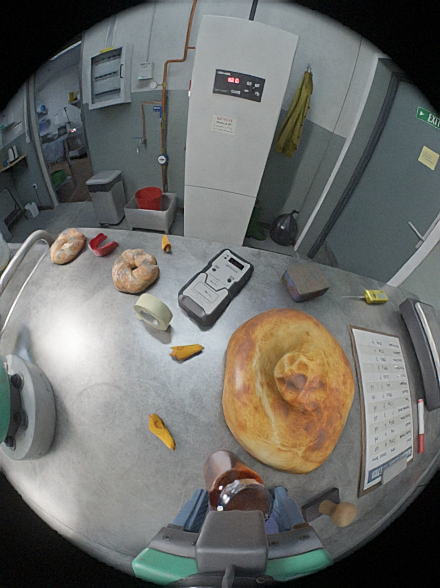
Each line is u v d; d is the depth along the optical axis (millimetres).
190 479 141
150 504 113
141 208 1442
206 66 546
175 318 258
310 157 1339
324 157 1288
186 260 330
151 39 525
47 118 2185
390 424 180
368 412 198
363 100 598
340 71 599
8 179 1066
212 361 231
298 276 311
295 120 991
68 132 2536
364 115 680
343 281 382
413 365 264
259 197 1758
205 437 174
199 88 655
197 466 152
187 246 353
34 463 82
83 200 1916
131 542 68
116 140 1255
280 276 348
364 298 363
